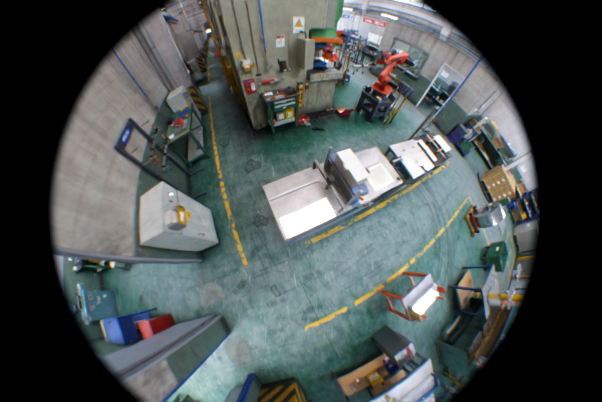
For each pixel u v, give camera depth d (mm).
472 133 2347
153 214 997
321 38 1366
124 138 853
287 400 896
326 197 1341
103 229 547
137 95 1007
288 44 1364
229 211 2210
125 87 732
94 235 450
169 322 1463
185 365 649
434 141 1780
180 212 1114
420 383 583
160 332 1123
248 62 1416
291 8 802
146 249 979
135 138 1064
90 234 415
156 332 1115
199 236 1497
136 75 878
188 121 1871
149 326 1074
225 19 726
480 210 1815
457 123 2401
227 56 2290
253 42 1185
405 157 1532
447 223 2080
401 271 1852
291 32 1178
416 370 686
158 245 1100
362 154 1517
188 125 1827
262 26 963
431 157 1663
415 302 1179
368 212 2183
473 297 1399
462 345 860
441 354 1111
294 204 1320
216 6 652
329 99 2766
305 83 2198
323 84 2324
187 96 2060
